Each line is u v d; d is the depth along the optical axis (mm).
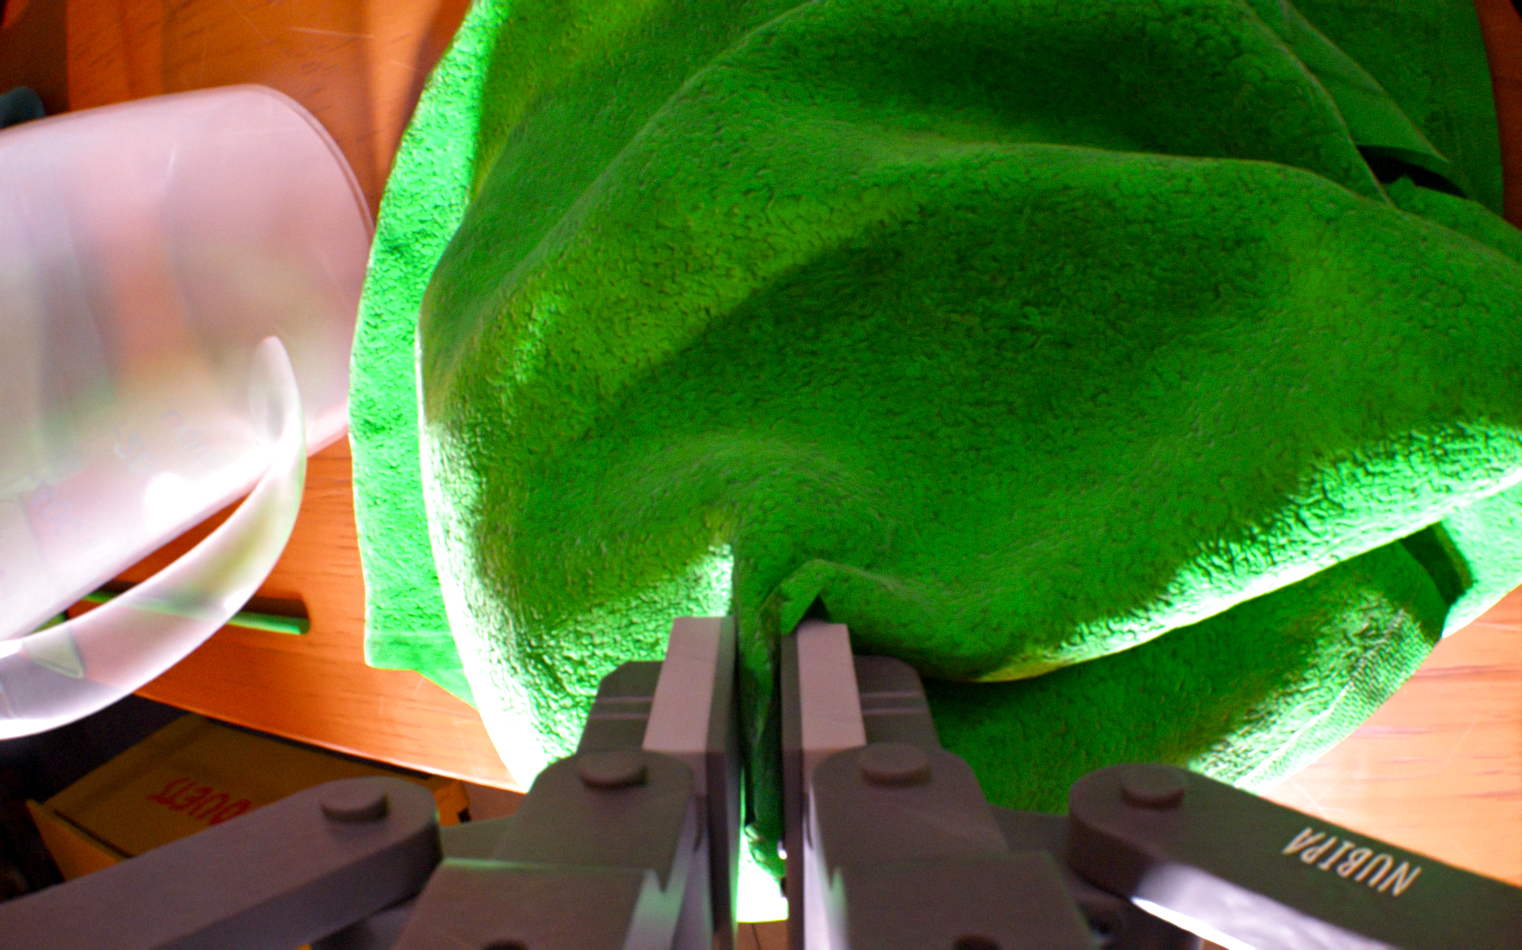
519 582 149
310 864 74
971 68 139
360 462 254
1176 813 78
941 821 80
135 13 268
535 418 151
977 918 59
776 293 137
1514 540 131
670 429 145
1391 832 174
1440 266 104
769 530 126
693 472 136
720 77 142
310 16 234
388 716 314
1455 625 144
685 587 134
